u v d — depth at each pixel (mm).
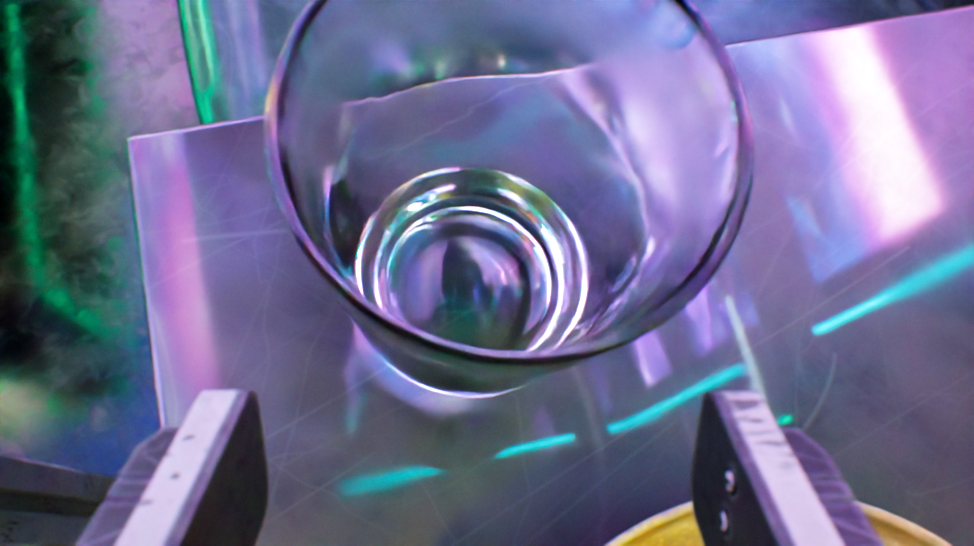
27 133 885
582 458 218
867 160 253
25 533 395
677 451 220
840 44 265
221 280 223
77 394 808
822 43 264
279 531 205
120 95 908
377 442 214
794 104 257
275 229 229
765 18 500
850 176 251
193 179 231
